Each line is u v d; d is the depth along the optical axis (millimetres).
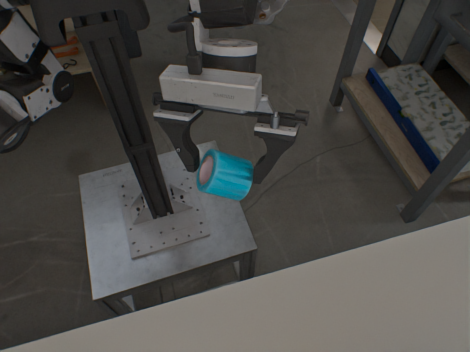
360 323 588
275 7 354
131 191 1083
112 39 568
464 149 1142
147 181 878
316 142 1800
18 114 571
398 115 1574
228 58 344
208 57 352
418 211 1467
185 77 322
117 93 642
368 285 622
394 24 1965
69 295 1393
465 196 1622
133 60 2155
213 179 407
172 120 397
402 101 1672
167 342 575
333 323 589
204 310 601
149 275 951
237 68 350
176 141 421
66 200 1627
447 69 2090
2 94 565
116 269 961
